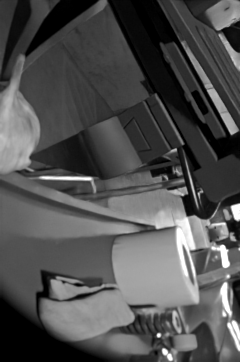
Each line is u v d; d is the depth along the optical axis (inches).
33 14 3.98
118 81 118.56
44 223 7.99
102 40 93.14
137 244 13.72
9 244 5.36
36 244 6.82
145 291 11.56
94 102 112.06
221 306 40.52
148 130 3.49
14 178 6.24
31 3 3.70
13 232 5.87
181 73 4.39
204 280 16.23
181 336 13.99
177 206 307.82
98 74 110.08
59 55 82.79
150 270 12.18
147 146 3.51
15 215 6.41
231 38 7.57
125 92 128.15
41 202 8.22
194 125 3.39
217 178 3.37
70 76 89.91
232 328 36.78
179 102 3.42
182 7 3.21
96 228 12.62
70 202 9.44
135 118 3.52
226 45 106.05
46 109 65.87
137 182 150.72
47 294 5.71
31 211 7.47
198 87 4.34
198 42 2.95
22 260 5.57
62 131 73.04
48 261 6.98
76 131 84.13
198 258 109.04
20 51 4.58
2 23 48.22
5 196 6.29
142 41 3.48
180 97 3.41
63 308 4.92
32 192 7.02
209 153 3.37
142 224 20.60
